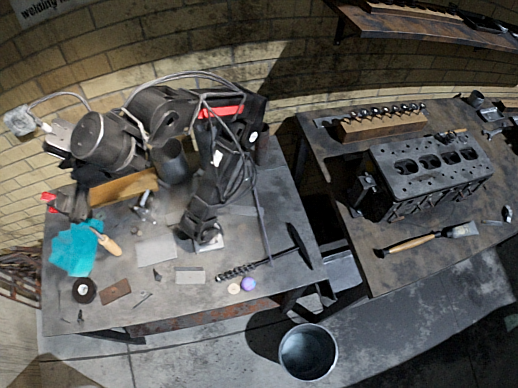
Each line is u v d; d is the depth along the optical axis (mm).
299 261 800
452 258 717
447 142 739
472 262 1609
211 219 695
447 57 880
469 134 763
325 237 1419
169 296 747
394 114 902
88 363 1309
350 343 1407
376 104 1002
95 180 387
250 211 869
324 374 1137
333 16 683
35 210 1029
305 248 802
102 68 641
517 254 1624
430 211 788
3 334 1054
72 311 709
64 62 580
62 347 1335
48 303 714
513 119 1015
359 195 723
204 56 714
